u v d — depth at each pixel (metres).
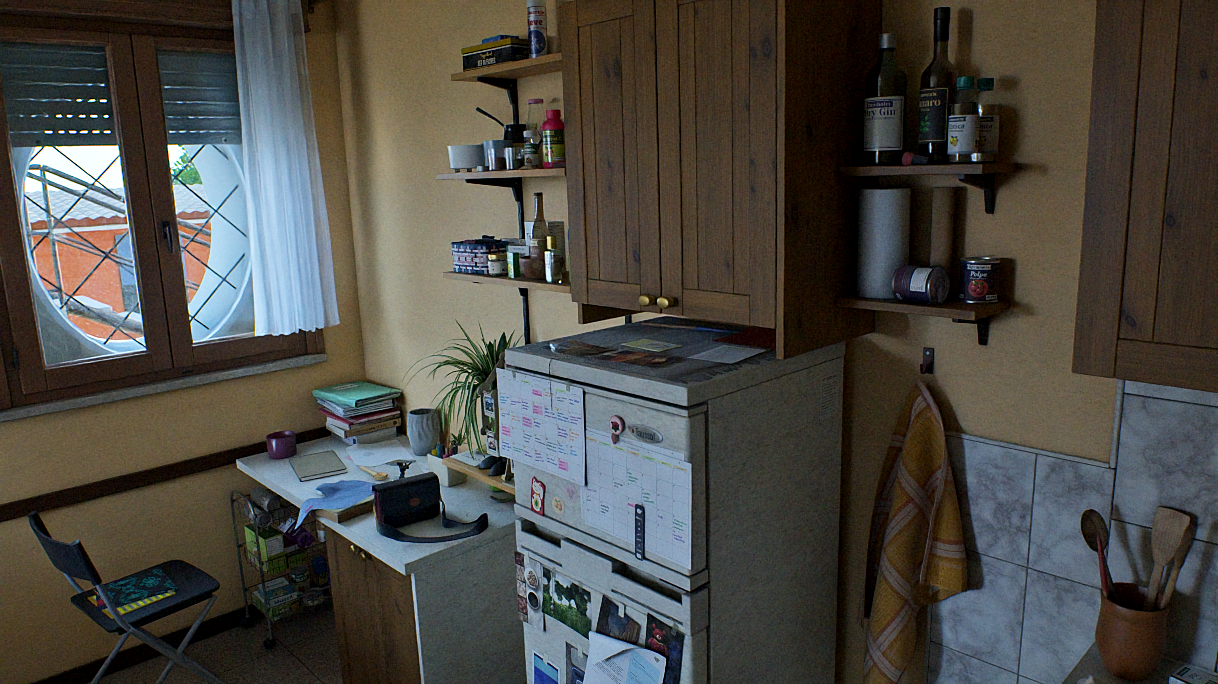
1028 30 1.538
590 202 1.967
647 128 1.795
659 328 2.030
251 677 3.099
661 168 1.784
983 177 1.591
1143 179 1.163
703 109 1.679
